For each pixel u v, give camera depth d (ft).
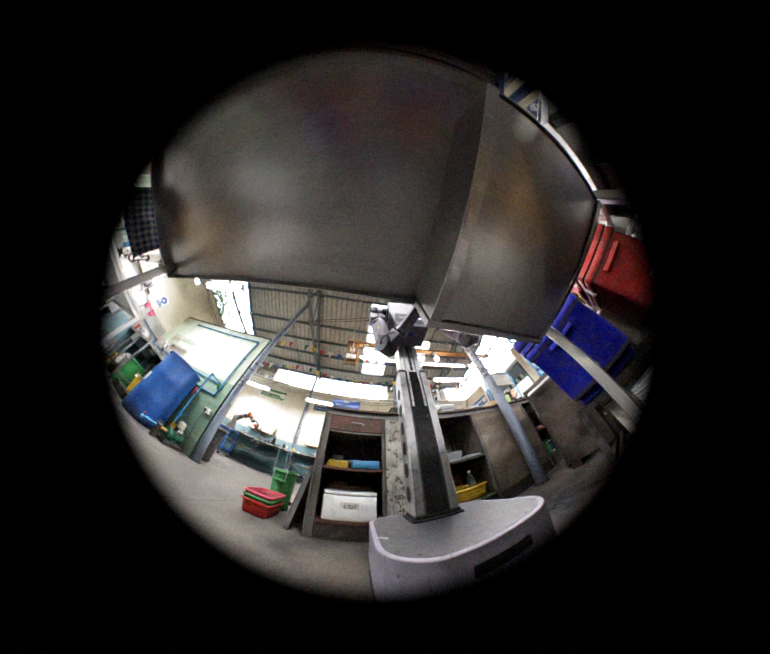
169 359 2.347
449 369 18.169
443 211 0.778
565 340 0.869
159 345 3.627
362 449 3.729
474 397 16.937
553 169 0.281
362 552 0.683
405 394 2.043
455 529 0.388
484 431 3.170
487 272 0.723
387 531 0.515
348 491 1.931
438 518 0.637
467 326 0.911
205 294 8.133
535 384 2.805
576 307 1.070
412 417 1.719
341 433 2.994
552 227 0.495
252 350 6.522
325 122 0.487
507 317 0.895
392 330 2.334
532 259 0.642
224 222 0.805
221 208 0.724
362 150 0.647
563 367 1.171
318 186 0.784
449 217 0.701
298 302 15.990
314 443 10.836
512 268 0.693
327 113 0.440
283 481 2.147
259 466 7.353
